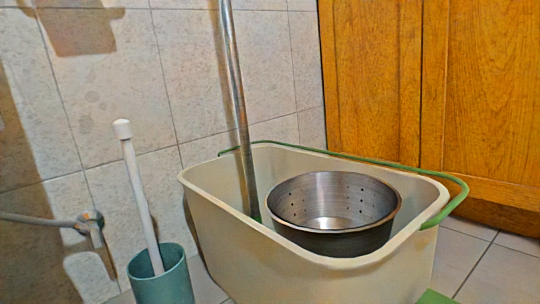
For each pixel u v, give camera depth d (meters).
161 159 0.646
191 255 0.726
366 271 0.291
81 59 0.527
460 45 0.606
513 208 0.647
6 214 0.425
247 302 0.500
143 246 0.646
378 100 0.789
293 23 0.832
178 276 0.470
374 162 0.516
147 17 0.587
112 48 0.556
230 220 0.443
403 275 0.343
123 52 0.569
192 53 0.657
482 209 0.698
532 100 0.537
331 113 0.923
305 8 0.853
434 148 0.695
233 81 0.551
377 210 0.465
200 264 0.694
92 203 0.571
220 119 0.726
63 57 0.510
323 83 0.946
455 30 0.606
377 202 0.465
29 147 0.498
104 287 0.606
